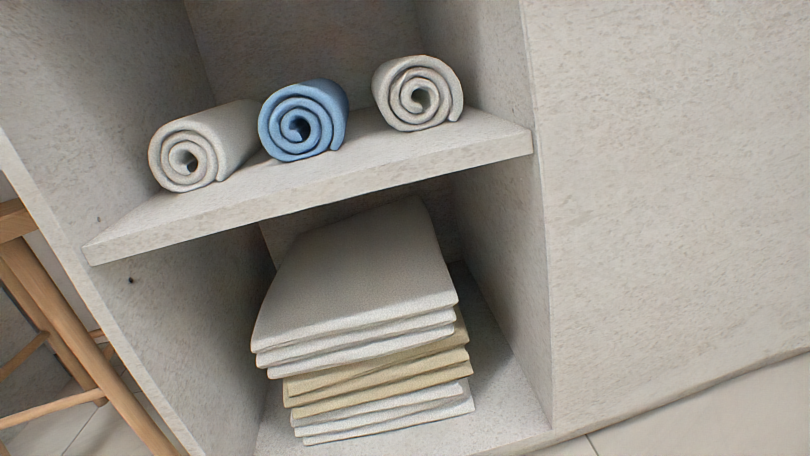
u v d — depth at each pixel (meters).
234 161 0.400
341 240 0.605
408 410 0.470
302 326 0.414
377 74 0.488
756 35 0.284
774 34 0.286
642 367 0.414
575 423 0.434
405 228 0.568
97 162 0.331
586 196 0.321
